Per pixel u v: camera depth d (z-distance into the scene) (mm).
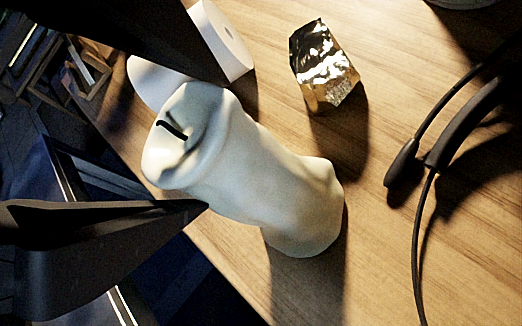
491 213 168
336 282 198
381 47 234
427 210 186
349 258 199
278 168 158
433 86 206
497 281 156
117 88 392
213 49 245
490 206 169
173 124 147
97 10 90
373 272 190
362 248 197
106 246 99
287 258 219
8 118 2708
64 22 110
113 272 103
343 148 224
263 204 157
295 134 247
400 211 193
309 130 242
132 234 109
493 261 160
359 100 230
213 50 246
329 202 193
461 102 194
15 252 82
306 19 278
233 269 236
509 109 179
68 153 601
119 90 388
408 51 223
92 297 96
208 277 852
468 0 204
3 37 2128
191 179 125
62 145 610
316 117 243
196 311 836
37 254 80
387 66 227
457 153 187
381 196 202
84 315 370
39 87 2531
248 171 141
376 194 204
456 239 173
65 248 86
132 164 329
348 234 204
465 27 207
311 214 188
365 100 228
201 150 125
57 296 85
